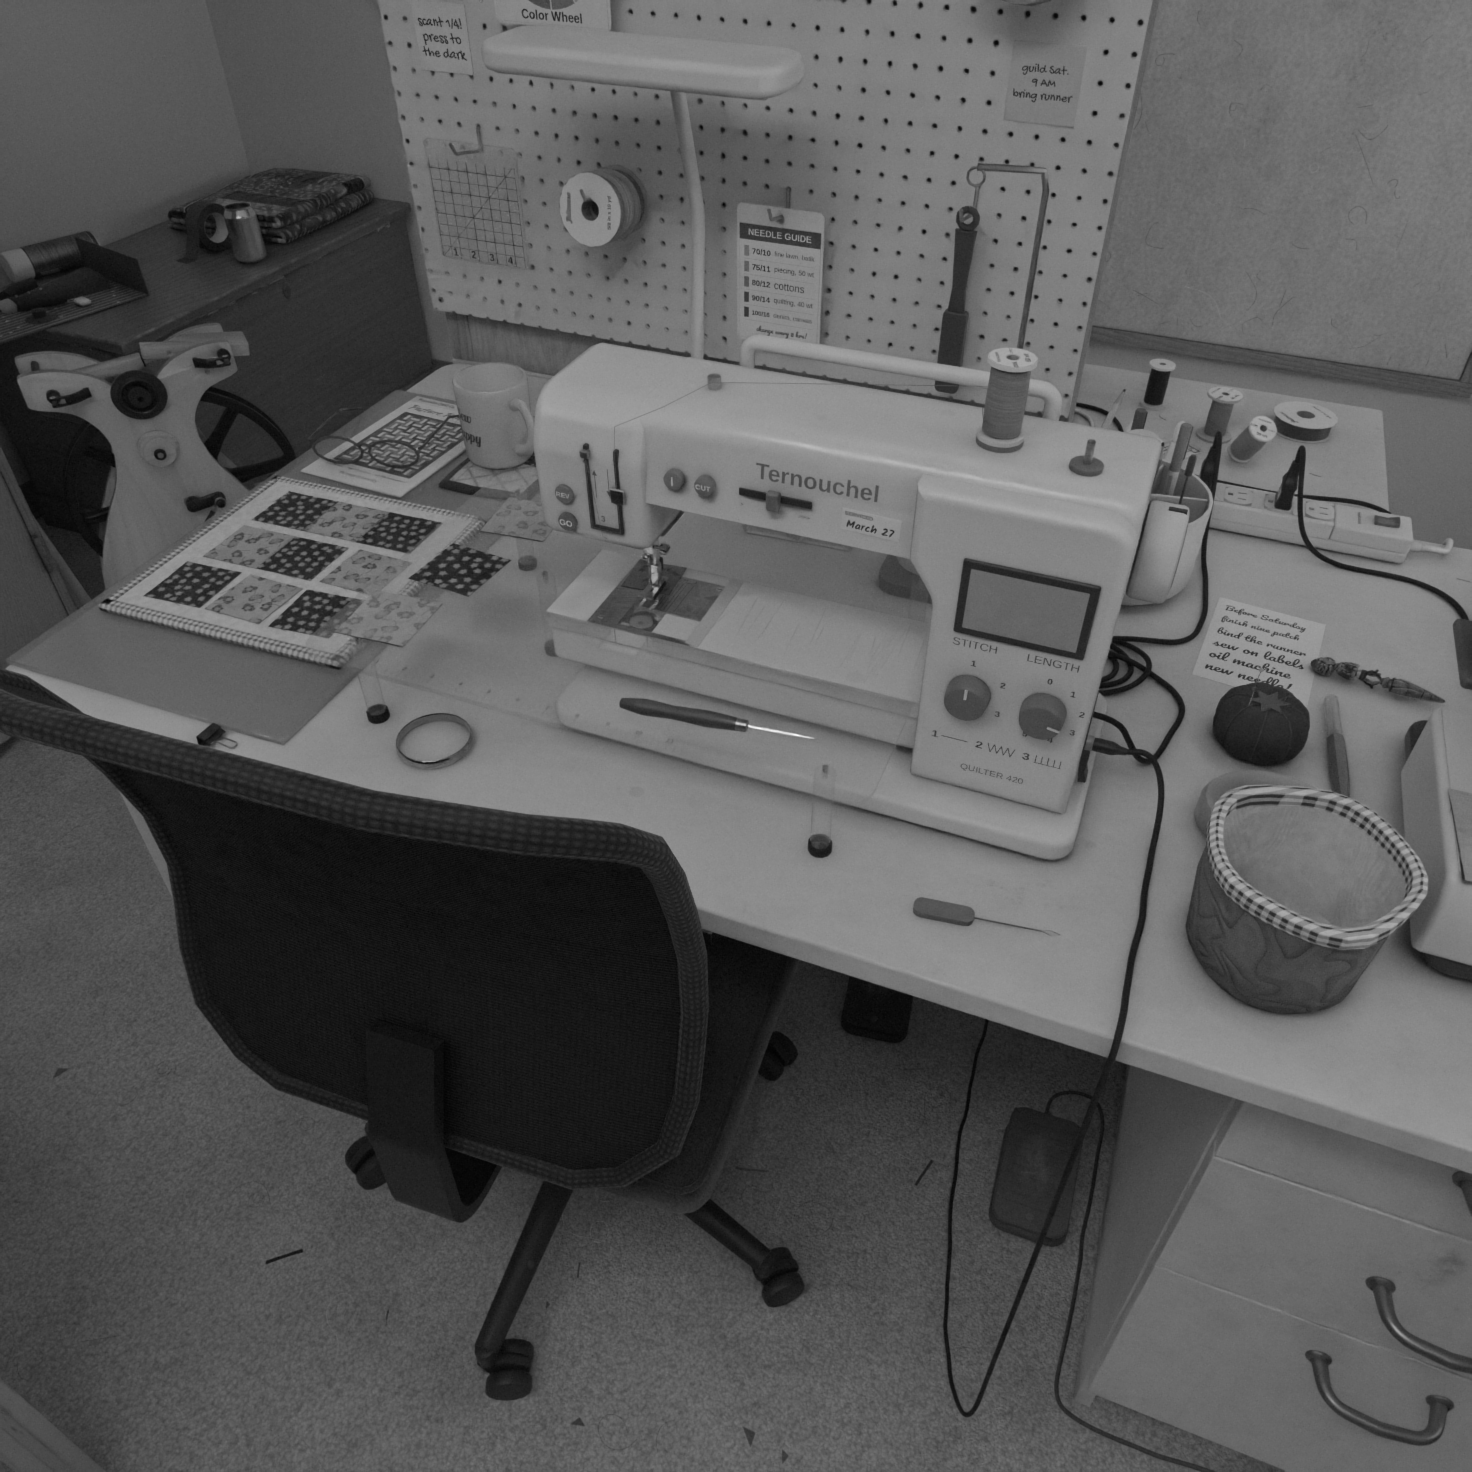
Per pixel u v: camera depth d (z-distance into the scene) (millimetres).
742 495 806
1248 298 2263
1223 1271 957
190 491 2097
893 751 918
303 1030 937
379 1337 1294
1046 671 786
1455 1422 969
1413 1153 710
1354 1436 1043
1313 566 1179
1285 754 928
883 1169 1452
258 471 2177
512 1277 1242
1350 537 1180
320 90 2754
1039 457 749
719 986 1103
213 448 2113
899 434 772
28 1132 1478
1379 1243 858
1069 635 758
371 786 918
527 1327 1303
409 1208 1407
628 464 816
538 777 928
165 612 1073
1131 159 2188
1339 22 1947
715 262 1304
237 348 2008
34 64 2376
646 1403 1245
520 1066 876
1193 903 784
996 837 858
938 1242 1382
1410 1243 845
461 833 554
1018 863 862
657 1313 1316
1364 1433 1034
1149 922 820
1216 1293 981
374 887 805
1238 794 768
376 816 552
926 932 811
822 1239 1383
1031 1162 1411
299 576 1119
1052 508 719
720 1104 1018
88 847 1856
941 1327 1308
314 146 2854
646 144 1249
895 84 1122
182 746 582
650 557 955
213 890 914
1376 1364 959
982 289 1213
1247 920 716
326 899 847
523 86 1260
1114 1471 1201
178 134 2740
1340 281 2186
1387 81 1973
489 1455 1206
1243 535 1224
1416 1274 865
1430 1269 855
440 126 1325
